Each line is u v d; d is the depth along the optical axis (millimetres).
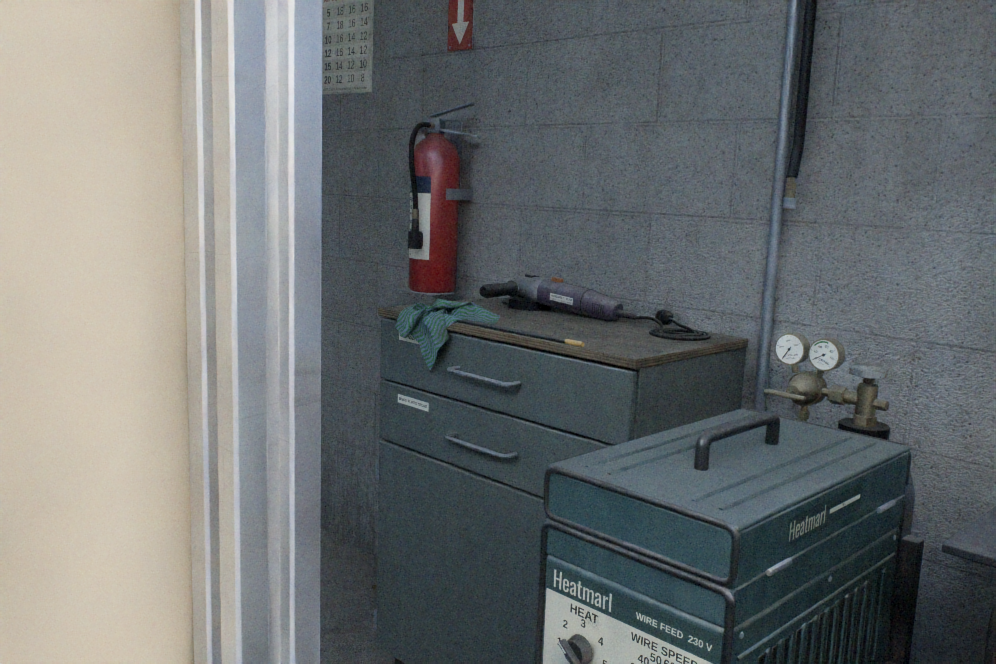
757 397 1848
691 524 968
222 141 329
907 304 1642
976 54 1522
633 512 1023
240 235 332
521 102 2274
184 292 370
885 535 1241
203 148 343
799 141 1719
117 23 333
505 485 1852
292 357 356
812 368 1785
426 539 2043
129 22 336
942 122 1573
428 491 2021
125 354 353
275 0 338
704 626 969
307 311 358
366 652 2319
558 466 1100
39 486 344
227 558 356
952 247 1578
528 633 1833
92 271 342
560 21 2160
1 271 324
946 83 1560
